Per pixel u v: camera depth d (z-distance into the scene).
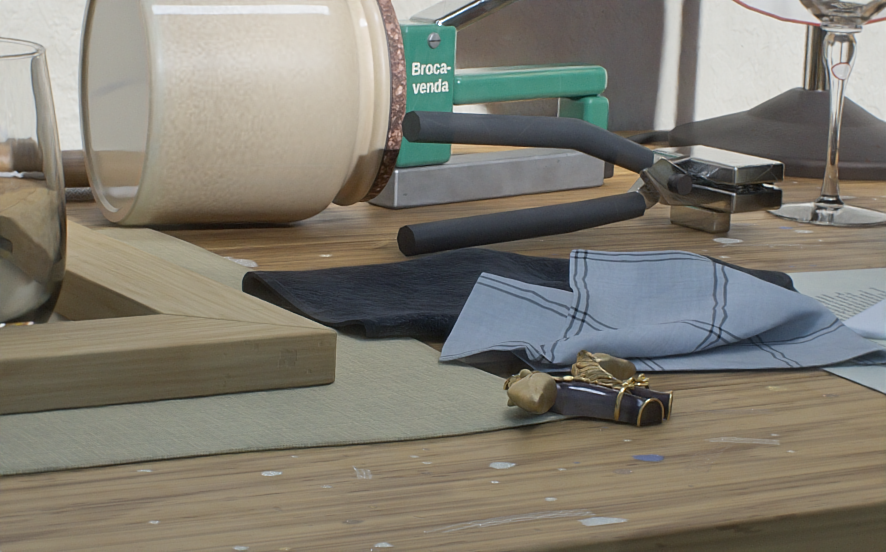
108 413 0.848
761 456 0.838
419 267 1.052
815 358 0.974
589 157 1.359
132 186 1.160
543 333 0.972
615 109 1.599
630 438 0.853
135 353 0.860
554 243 1.200
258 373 0.886
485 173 1.308
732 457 0.835
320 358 0.898
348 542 0.725
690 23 1.615
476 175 1.304
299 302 1.009
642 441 0.850
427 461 0.814
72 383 0.850
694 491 0.793
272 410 0.862
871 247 1.229
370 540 0.728
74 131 1.424
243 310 0.925
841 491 0.800
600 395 0.874
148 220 1.171
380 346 0.964
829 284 1.129
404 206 1.273
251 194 1.167
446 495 0.777
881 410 0.907
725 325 0.979
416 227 1.148
